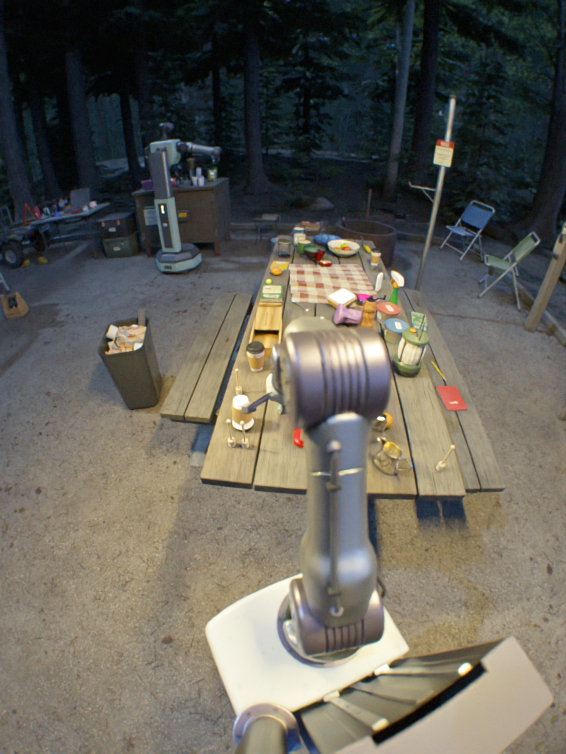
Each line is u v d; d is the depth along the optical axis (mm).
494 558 1314
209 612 1197
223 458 921
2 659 872
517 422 1976
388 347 1325
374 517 1531
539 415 2018
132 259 4221
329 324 336
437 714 152
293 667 370
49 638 1011
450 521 1489
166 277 3665
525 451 1789
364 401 259
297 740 284
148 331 1947
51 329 2883
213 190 3536
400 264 4022
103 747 698
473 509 1528
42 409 2062
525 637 996
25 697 773
